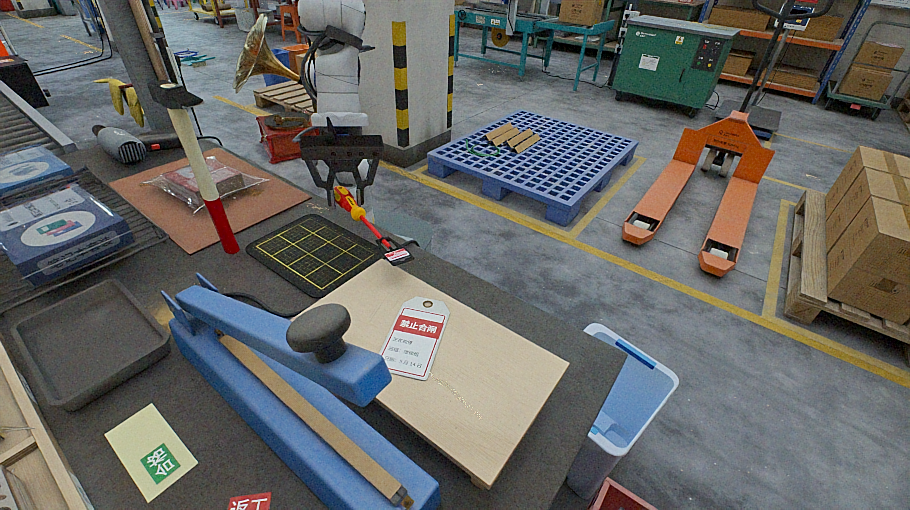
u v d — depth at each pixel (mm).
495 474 428
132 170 1036
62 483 422
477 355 551
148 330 619
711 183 2713
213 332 545
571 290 1805
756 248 2127
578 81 4198
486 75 4662
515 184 2279
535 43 6009
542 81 4562
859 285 1539
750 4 4841
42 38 5621
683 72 3588
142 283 707
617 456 886
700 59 3461
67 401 491
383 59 2339
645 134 3385
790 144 3381
